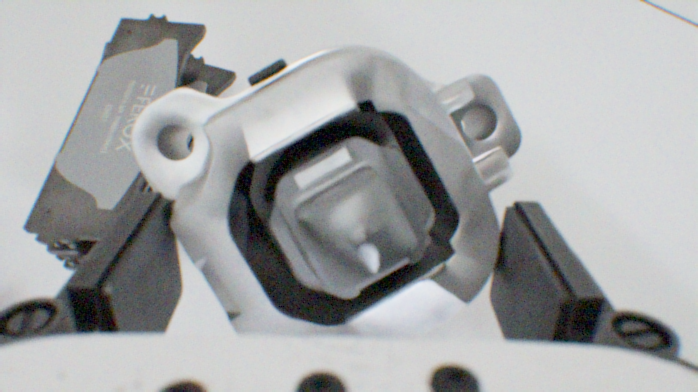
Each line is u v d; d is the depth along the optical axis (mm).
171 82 294
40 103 372
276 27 404
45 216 255
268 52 392
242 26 405
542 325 104
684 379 62
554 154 343
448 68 380
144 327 113
